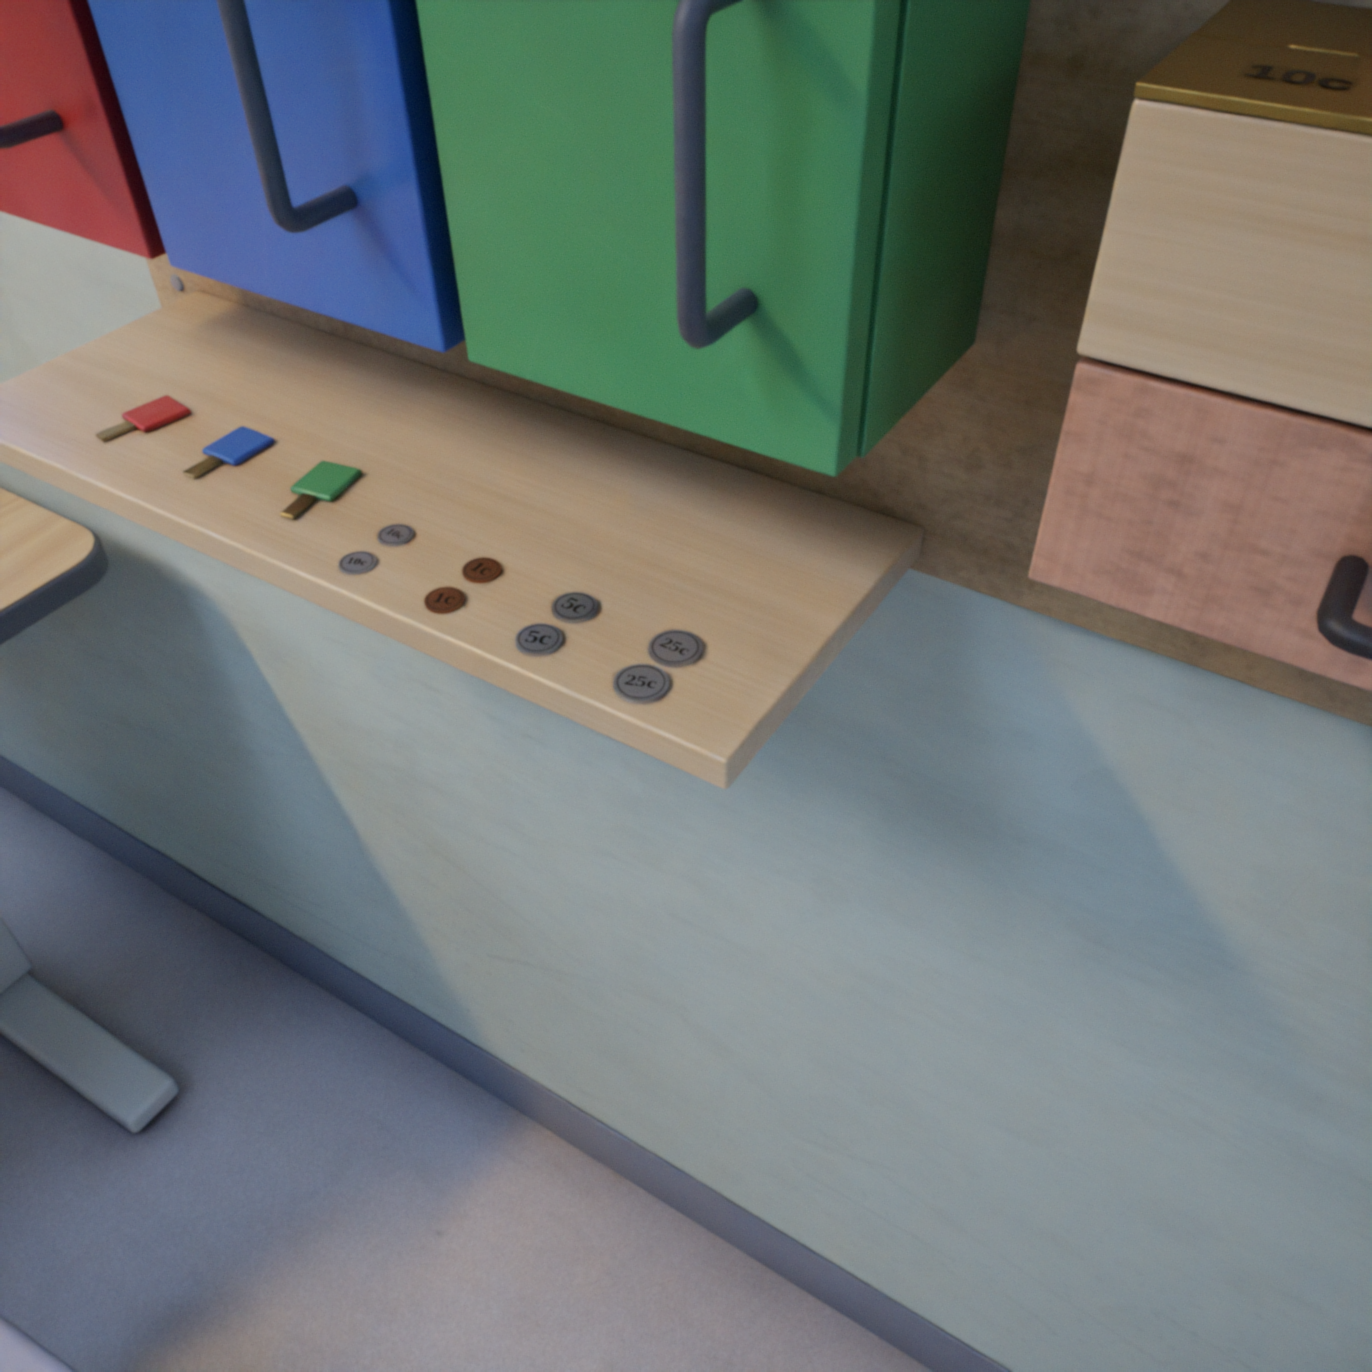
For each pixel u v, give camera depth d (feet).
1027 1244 3.263
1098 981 2.483
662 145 1.330
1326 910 2.060
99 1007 5.166
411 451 2.161
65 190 1.988
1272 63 1.129
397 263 1.665
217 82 1.649
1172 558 1.355
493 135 1.448
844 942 2.897
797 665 1.724
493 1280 4.314
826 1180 3.695
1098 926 2.388
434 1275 4.329
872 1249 3.804
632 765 2.946
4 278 3.208
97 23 1.710
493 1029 4.454
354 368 2.392
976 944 2.629
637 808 3.047
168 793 4.865
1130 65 1.419
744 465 2.107
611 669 1.723
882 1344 4.139
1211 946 2.254
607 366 1.565
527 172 1.452
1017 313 1.673
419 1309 4.245
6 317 3.324
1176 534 1.335
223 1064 4.959
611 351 1.547
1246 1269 2.789
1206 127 1.086
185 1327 4.212
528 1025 4.252
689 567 1.898
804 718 2.501
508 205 1.498
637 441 2.176
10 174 2.047
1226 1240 2.765
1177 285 1.179
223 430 2.224
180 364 2.414
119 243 1.993
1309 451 1.204
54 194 2.011
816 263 1.312
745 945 3.150
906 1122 3.233
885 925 2.768
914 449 1.896
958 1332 3.818
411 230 1.614
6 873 5.712
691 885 3.122
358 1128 4.745
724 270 1.382
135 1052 4.850
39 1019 4.957
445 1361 4.120
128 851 5.581
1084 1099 2.745
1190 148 1.103
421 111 1.522
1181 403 1.246
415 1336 4.180
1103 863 2.280
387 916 4.369
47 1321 4.234
